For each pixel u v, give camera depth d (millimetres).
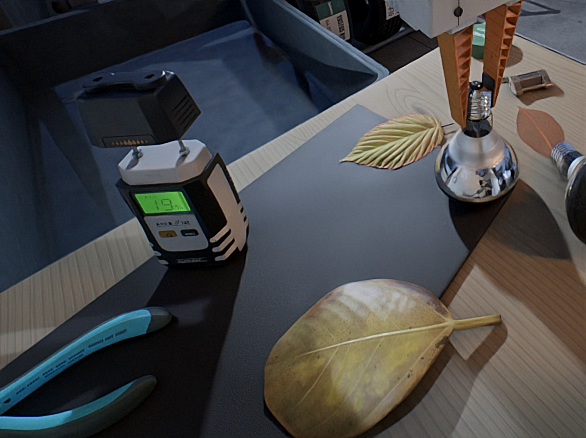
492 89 357
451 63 304
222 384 264
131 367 273
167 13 1118
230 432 244
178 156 290
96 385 265
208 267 330
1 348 288
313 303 304
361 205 376
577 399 256
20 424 238
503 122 473
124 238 358
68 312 307
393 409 254
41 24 943
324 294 310
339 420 242
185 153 290
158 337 288
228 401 256
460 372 270
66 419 239
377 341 270
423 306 290
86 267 337
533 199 383
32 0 2350
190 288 316
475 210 369
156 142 266
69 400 259
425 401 257
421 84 538
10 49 918
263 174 410
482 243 346
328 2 1701
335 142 446
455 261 329
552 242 346
